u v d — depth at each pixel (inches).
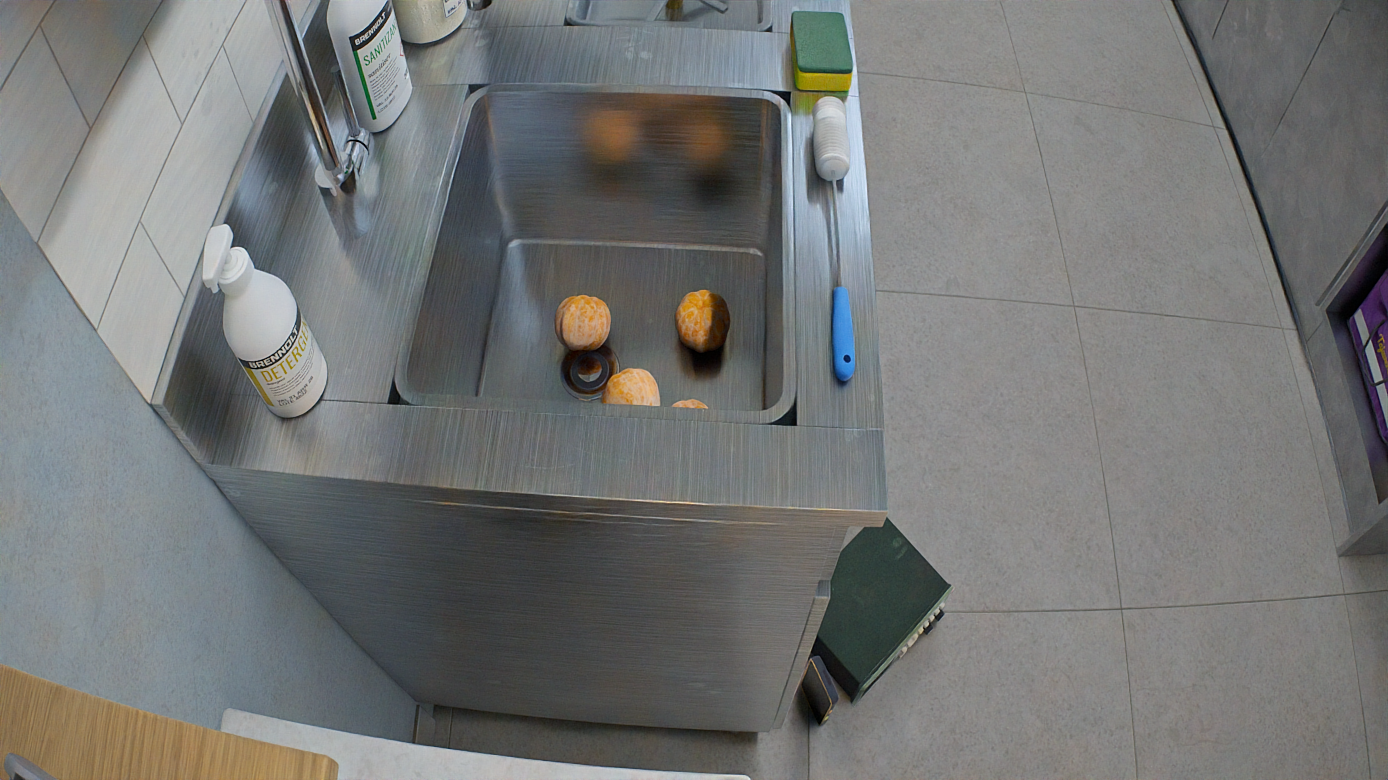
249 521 33.06
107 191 22.40
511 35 39.99
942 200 83.28
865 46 93.47
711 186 42.79
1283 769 57.96
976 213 82.73
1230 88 90.89
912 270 79.17
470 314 39.87
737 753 59.50
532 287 44.75
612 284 44.95
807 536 31.09
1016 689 61.82
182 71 25.99
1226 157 89.40
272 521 32.82
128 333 24.28
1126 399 73.68
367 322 32.24
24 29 17.07
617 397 39.09
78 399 21.68
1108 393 73.90
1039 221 82.71
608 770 30.41
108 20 21.07
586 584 35.63
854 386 31.56
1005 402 73.13
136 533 25.01
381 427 30.21
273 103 32.53
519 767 30.28
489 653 44.55
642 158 41.43
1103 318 77.65
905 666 62.64
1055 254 80.88
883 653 59.14
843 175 35.77
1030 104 90.62
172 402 26.54
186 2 25.48
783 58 39.52
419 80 38.53
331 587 38.47
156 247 25.66
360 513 31.47
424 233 34.27
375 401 30.68
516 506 30.13
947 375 74.17
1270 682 61.49
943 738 60.15
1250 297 79.92
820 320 32.82
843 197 35.65
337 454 29.64
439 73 38.74
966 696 61.60
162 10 24.04
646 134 40.21
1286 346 77.30
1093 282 79.55
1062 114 90.26
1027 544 67.22
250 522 33.13
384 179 35.62
